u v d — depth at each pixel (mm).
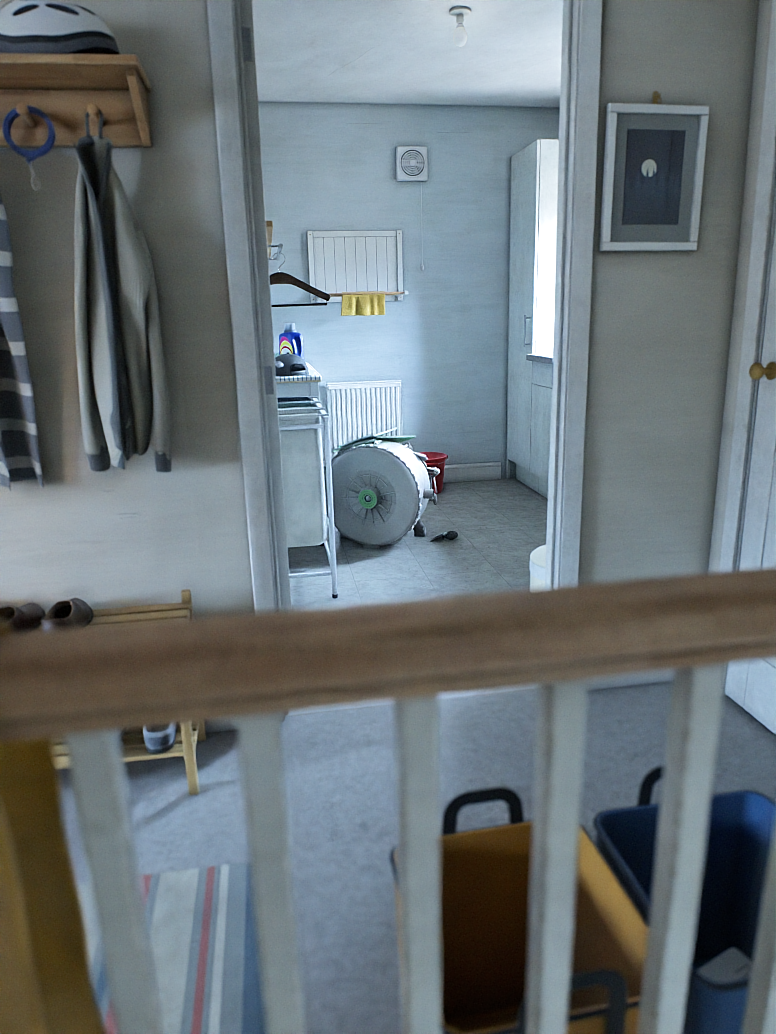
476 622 534
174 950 1373
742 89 1904
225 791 1851
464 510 4444
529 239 4466
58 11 1469
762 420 1973
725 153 1942
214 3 1644
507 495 4781
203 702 519
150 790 1861
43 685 487
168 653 499
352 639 518
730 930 1242
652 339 2047
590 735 2054
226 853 1633
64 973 621
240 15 1763
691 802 627
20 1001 545
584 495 2139
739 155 1950
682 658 576
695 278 2020
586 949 1104
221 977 1314
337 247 4662
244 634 516
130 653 497
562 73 1877
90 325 1678
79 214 1602
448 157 4635
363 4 3032
